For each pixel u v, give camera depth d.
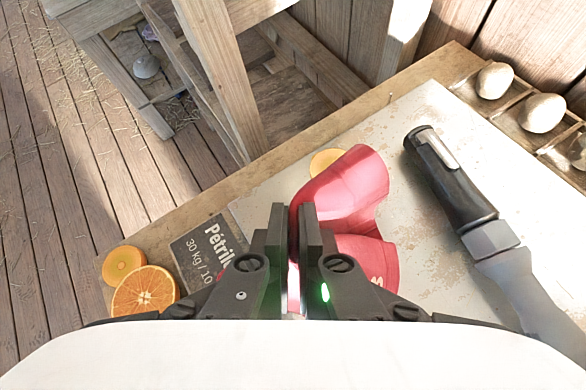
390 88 0.394
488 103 0.354
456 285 0.243
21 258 1.362
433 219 0.268
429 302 0.241
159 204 1.379
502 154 0.285
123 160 1.522
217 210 0.353
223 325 0.051
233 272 0.078
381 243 0.219
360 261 0.176
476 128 0.301
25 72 1.949
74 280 1.279
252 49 0.726
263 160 0.374
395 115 0.321
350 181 0.126
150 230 0.355
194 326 0.051
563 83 0.343
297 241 0.118
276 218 0.105
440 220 0.267
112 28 1.545
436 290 0.244
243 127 0.396
